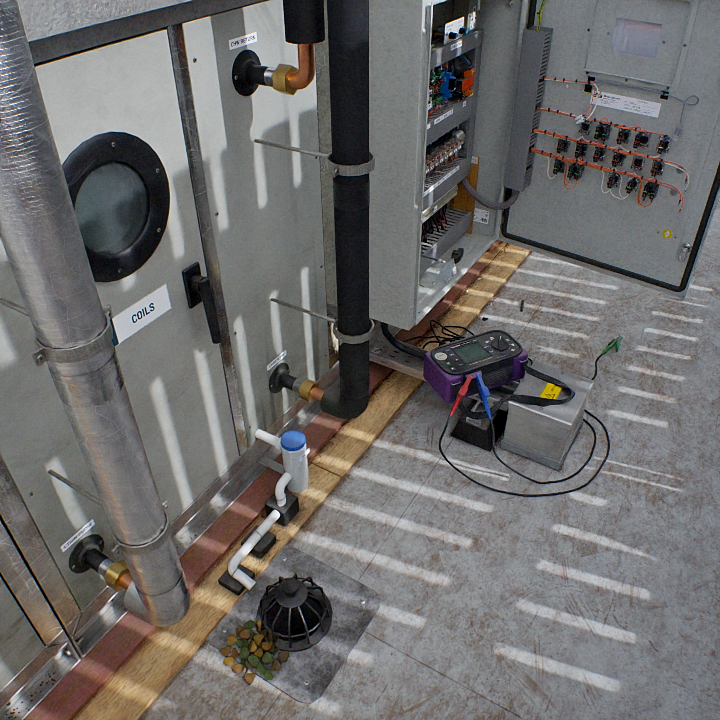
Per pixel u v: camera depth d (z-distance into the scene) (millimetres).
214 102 1123
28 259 648
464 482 1698
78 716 1221
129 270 1075
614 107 1709
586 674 1295
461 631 1374
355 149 1106
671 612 1398
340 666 1312
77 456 1117
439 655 1333
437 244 1939
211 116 1129
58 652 1230
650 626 1373
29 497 1052
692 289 2418
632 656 1322
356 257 1236
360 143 1104
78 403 768
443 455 1673
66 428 1075
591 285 2441
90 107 918
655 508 1622
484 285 2419
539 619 1393
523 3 1682
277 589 1350
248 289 1387
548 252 2056
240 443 1557
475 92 1868
